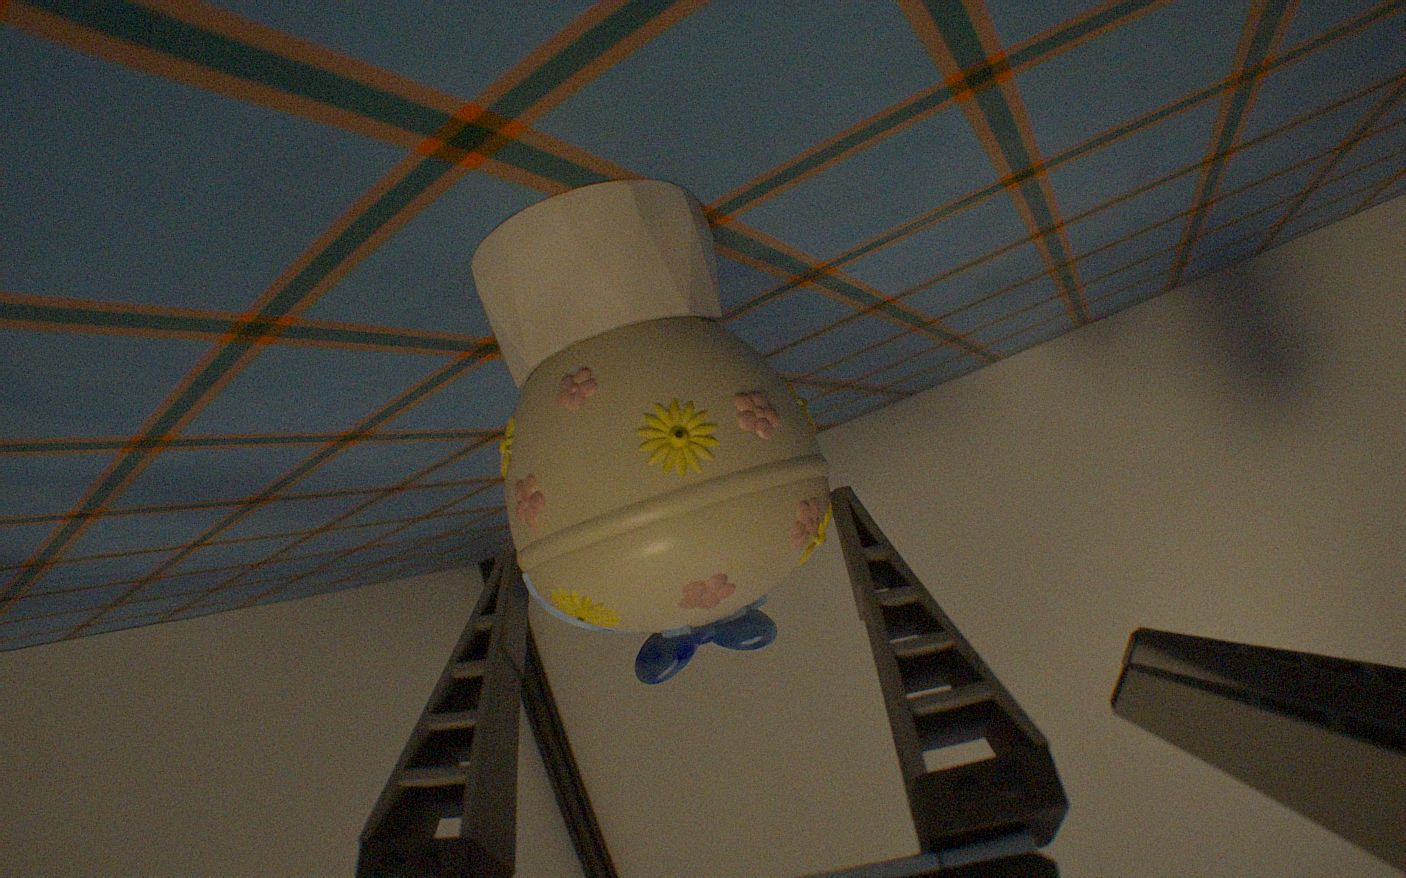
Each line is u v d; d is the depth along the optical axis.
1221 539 0.592
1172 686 0.118
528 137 0.148
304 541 0.472
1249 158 0.297
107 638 0.566
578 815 0.920
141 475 0.248
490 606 0.183
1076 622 0.659
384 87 0.117
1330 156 0.331
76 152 0.100
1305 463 0.553
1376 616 0.524
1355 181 0.406
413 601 0.877
